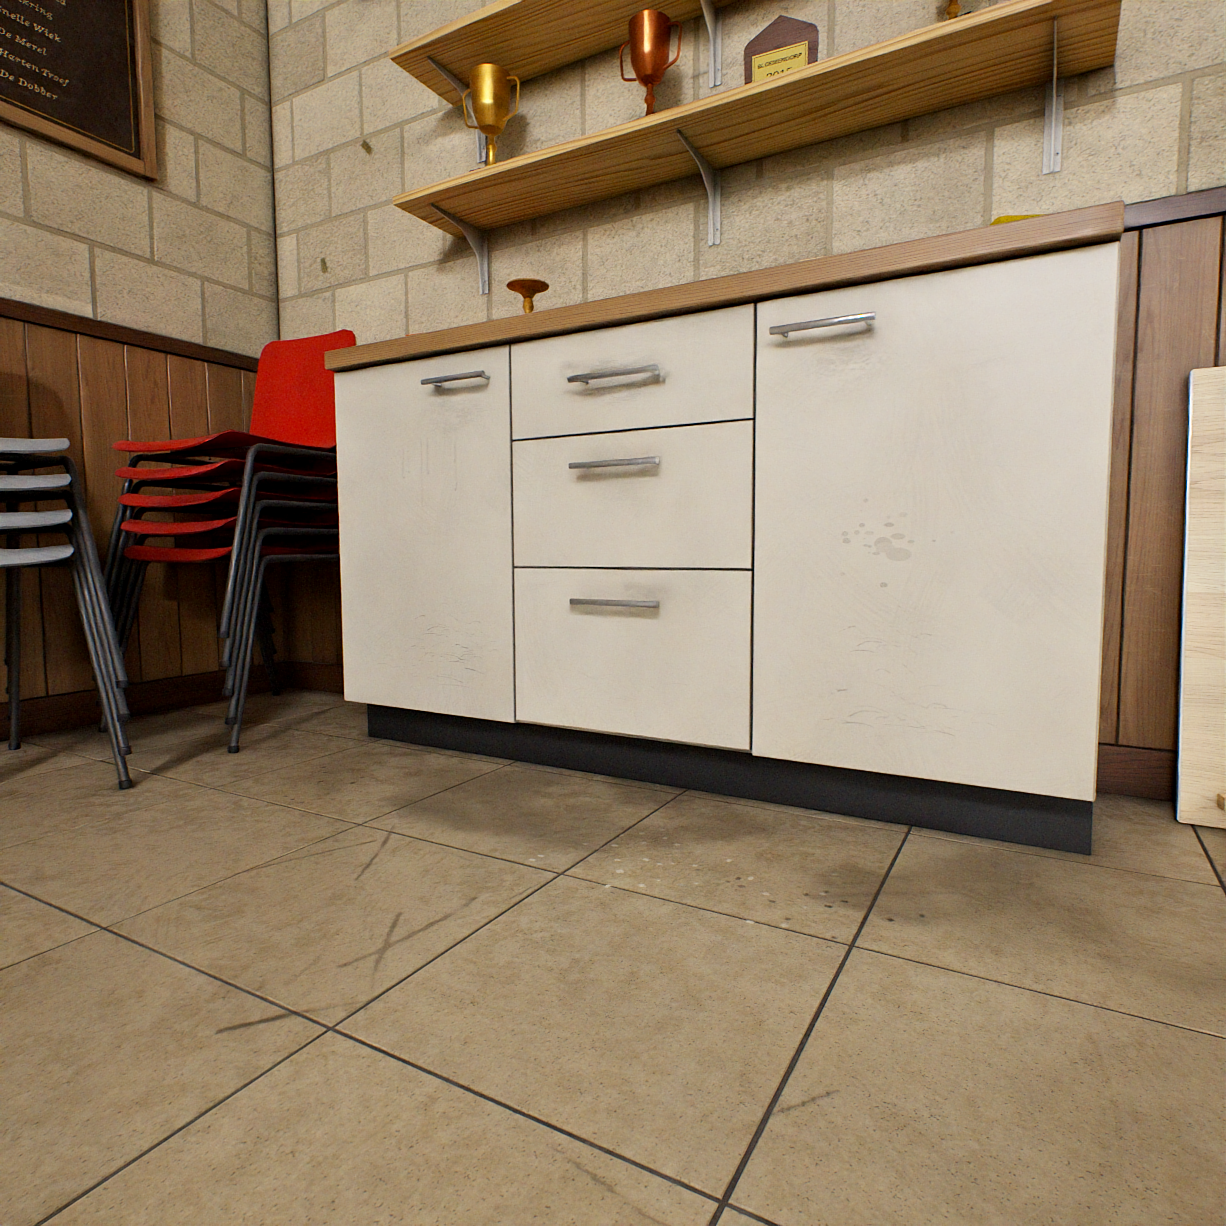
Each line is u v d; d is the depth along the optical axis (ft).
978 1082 2.162
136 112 6.792
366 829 4.127
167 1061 2.265
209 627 7.547
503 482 5.041
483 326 4.932
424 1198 1.784
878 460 3.873
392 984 2.662
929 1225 1.708
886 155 5.081
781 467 4.120
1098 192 4.526
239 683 5.717
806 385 4.024
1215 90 4.233
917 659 3.846
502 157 6.587
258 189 7.876
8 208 6.024
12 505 5.329
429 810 4.423
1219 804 4.024
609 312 4.476
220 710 7.196
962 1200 1.773
